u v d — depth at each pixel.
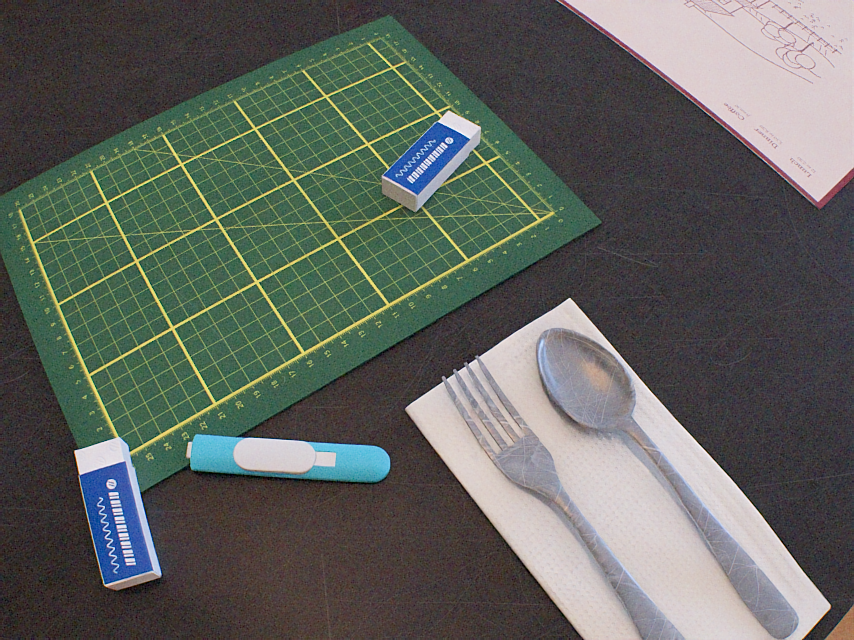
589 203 0.423
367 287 0.387
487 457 0.342
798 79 0.494
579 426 0.350
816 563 0.320
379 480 0.336
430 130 0.423
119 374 0.357
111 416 0.345
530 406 0.354
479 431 0.345
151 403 0.350
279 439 0.346
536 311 0.386
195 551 0.317
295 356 0.366
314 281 0.388
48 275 0.384
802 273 0.406
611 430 0.349
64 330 0.368
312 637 0.301
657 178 0.436
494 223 0.411
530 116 0.457
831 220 0.428
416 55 0.479
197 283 0.385
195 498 0.330
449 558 0.321
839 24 0.538
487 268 0.395
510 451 0.341
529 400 0.356
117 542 0.301
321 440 0.347
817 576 0.317
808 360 0.377
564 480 0.337
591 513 0.329
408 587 0.314
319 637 0.301
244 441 0.334
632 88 0.476
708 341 0.380
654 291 0.395
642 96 0.472
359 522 0.328
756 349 0.379
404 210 0.413
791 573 0.314
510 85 0.471
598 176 0.434
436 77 0.469
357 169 0.427
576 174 0.434
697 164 0.444
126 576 0.294
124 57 0.478
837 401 0.365
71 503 0.324
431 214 0.412
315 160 0.429
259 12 0.503
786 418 0.359
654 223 0.418
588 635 0.301
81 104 0.455
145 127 0.441
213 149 0.432
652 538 0.323
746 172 0.443
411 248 0.400
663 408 0.356
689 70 0.488
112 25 0.497
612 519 0.328
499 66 0.480
